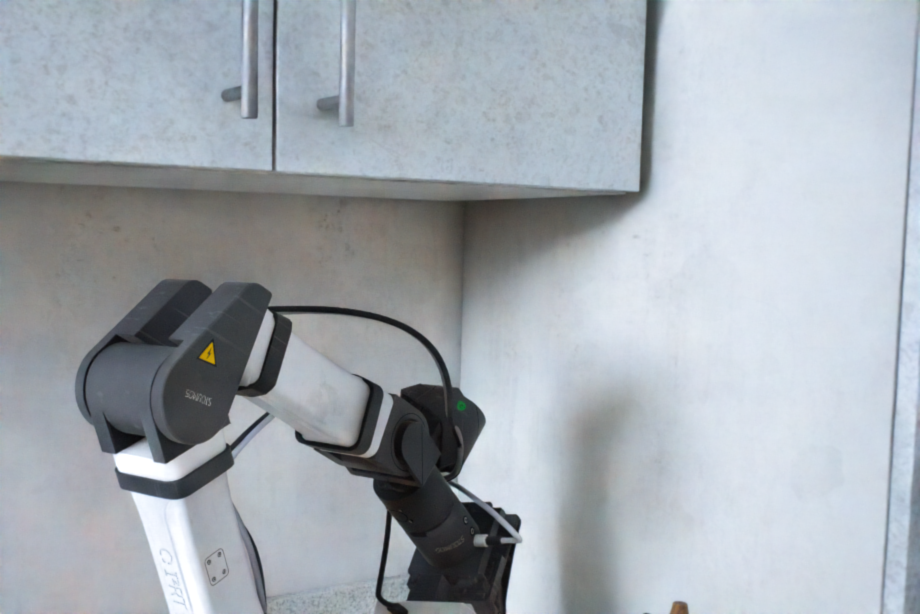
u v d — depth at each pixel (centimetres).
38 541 113.7
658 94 112.2
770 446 102.9
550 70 104.5
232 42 87.4
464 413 104.0
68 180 105.3
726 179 105.8
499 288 133.3
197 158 86.7
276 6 89.3
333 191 117.7
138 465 78.4
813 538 99.6
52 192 111.3
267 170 90.0
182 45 85.2
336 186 107.9
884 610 94.4
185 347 75.2
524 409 130.5
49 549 114.3
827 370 97.8
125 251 115.8
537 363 128.3
